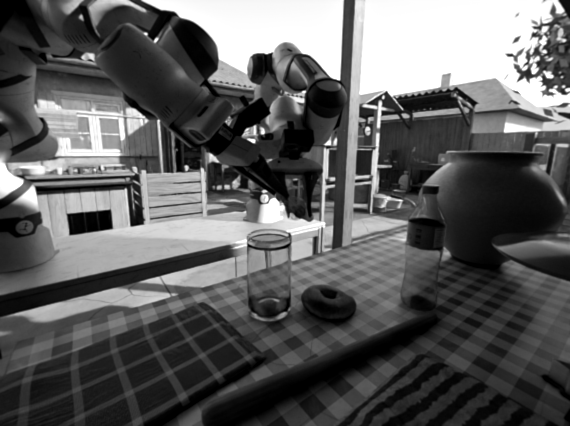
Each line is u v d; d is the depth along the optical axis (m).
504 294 0.597
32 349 0.418
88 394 0.336
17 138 0.702
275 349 0.424
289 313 0.518
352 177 1.705
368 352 0.405
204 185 3.890
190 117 0.406
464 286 0.631
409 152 7.446
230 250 0.946
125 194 2.549
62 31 0.501
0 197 0.689
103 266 0.749
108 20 0.503
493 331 0.473
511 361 0.406
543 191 0.605
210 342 0.427
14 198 0.705
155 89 0.380
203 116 0.388
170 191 3.633
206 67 0.478
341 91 0.641
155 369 0.375
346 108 1.610
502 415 0.287
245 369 0.380
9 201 0.698
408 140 7.435
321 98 0.632
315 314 0.508
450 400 0.305
